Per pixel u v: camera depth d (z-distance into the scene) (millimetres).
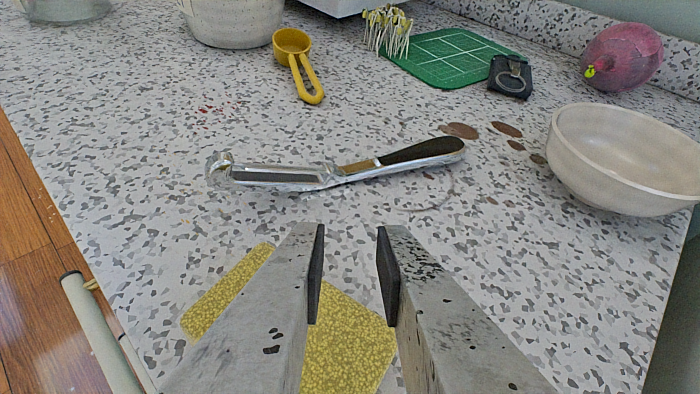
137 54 357
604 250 225
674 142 255
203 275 186
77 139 254
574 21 449
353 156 271
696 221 468
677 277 333
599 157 281
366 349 139
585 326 185
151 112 287
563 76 419
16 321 962
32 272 1069
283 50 346
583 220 243
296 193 236
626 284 207
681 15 390
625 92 403
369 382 130
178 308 172
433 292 65
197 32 375
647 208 214
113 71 329
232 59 369
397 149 282
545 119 340
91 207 211
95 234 198
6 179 1327
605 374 168
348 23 480
